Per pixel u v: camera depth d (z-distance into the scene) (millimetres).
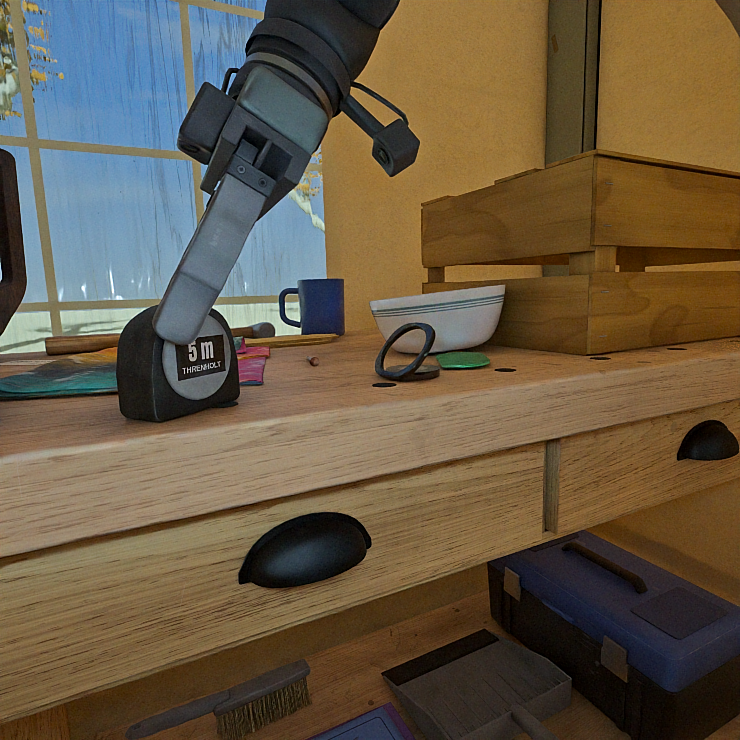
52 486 239
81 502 245
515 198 566
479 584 1358
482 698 828
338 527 364
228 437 274
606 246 498
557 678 835
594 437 495
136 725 716
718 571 1021
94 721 946
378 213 1083
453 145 1148
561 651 861
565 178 504
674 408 455
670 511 1106
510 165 1222
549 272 1273
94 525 249
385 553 399
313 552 344
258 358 543
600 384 406
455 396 341
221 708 759
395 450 324
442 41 1101
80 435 261
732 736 749
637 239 513
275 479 289
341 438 306
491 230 605
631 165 494
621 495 525
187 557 328
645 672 711
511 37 1177
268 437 284
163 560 321
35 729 699
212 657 1038
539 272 1302
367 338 776
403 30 1056
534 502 468
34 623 292
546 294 540
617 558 921
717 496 1012
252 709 802
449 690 847
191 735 780
